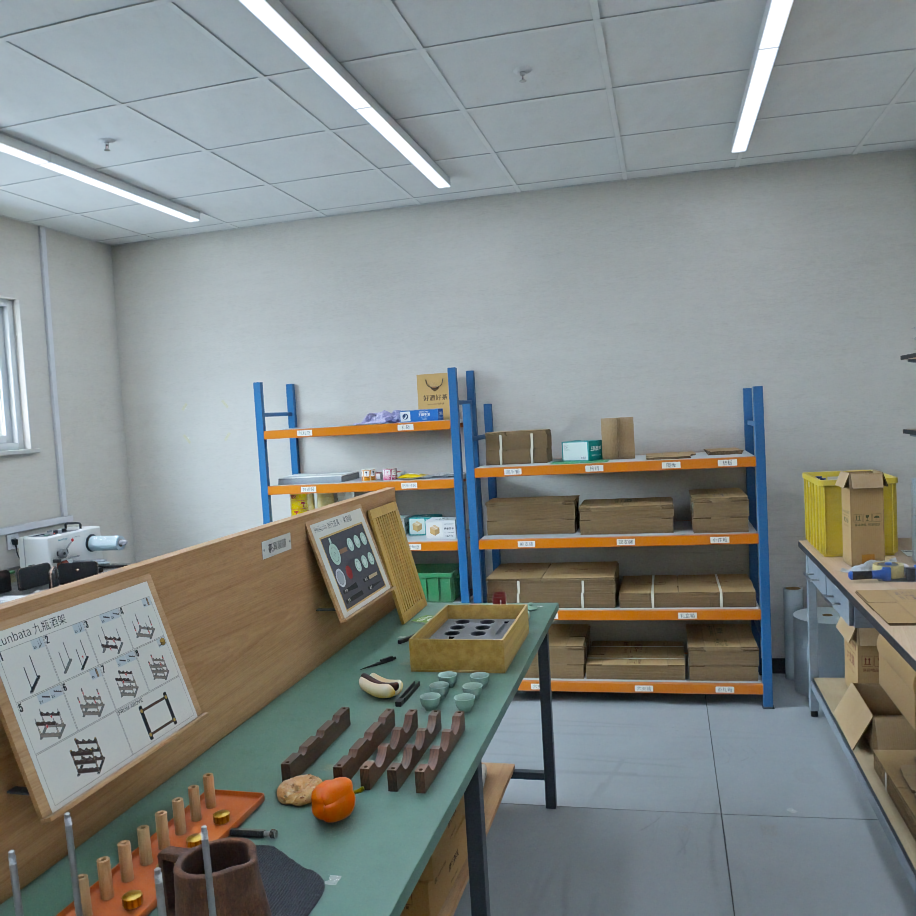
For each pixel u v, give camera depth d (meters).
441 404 4.641
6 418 4.468
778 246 4.317
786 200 4.290
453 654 2.324
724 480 4.470
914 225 4.150
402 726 1.938
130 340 5.289
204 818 1.512
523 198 4.620
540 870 2.677
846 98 3.380
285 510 5.109
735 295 4.387
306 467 5.054
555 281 4.611
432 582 4.527
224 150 3.613
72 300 4.904
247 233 5.038
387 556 2.947
